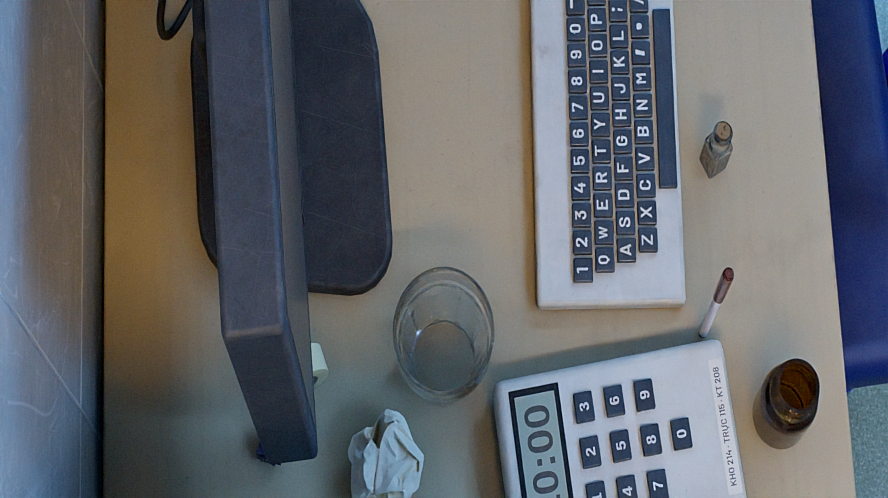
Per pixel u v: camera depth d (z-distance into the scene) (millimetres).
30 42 1321
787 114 1586
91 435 1510
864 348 1818
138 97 1592
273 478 1514
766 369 1534
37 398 1301
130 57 1601
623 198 1550
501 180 1573
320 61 1582
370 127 1568
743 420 1524
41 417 1313
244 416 1526
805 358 1536
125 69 1598
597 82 1575
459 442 1521
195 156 1566
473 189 1572
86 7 1558
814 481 1512
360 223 1548
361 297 1550
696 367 1500
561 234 1547
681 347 1506
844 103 1876
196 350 1540
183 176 1575
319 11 1593
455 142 1582
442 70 1597
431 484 1513
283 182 1196
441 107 1589
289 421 1308
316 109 1572
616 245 1545
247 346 1137
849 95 1878
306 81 1578
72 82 1480
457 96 1591
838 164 1860
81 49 1526
